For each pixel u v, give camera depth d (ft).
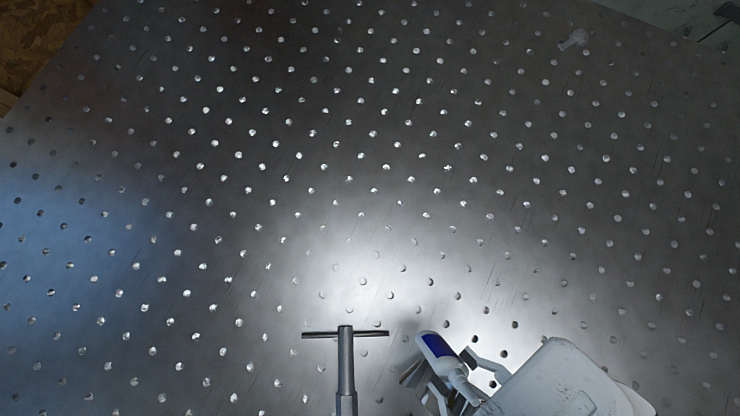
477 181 1.735
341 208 1.698
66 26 3.227
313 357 1.537
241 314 1.578
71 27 3.272
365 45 1.917
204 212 1.689
